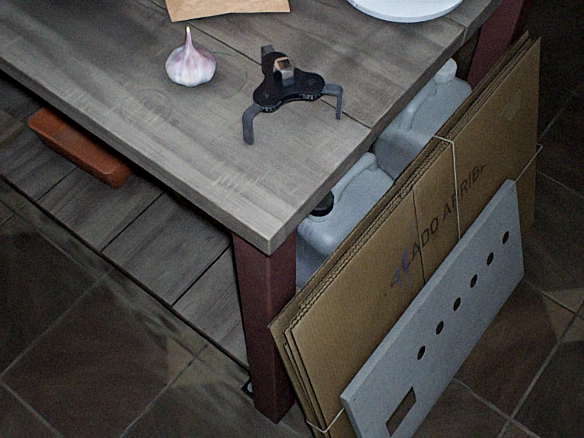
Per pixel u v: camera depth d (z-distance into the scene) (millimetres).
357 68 883
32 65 893
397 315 1244
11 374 1476
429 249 1248
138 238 1415
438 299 1297
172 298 1342
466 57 1957
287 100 801
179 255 1393
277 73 788
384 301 1180
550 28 2010
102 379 1468
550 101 1864
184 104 855
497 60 1328
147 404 1439
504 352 1490
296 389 1123
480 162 1280
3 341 1516
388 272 1151
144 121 841
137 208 1453
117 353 1499
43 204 1461
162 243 1408
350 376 1183
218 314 1323
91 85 873
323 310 1033
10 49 908
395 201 1104
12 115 1592
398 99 857
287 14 937
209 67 846
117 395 1450
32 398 1448
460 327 1408
